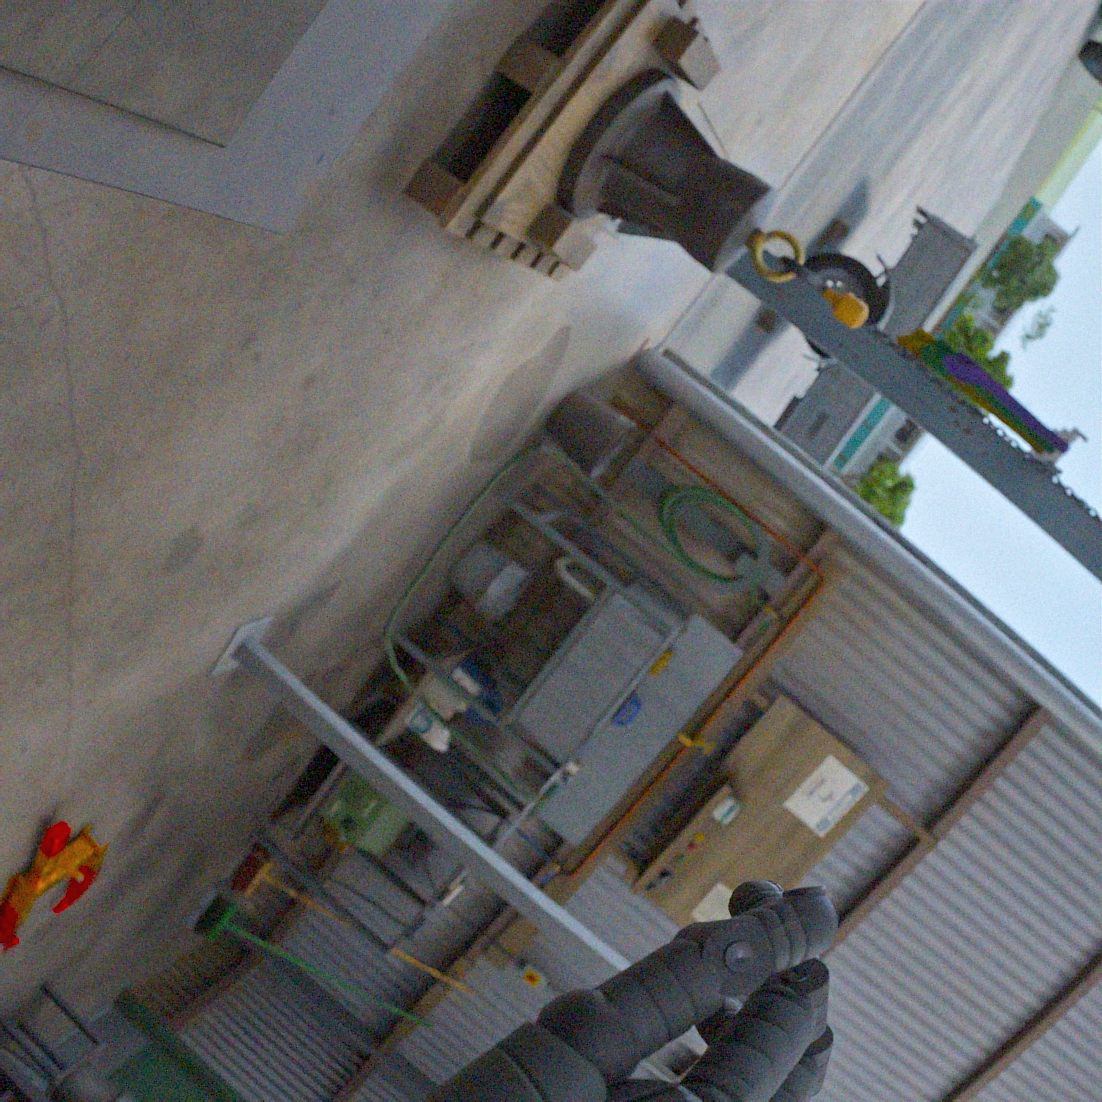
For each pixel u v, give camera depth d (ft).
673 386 15.090
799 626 15.020
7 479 5.151
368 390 8.434
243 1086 15.490
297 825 15.589
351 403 8.332
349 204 6.228
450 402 10.221
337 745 9.594
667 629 13.572
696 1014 0.690
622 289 12.323
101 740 8.471
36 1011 11.841
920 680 15.065
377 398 8.696
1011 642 14.396
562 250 7.645
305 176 2.048
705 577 14.884
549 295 10.410
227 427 6.899
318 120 1.943
